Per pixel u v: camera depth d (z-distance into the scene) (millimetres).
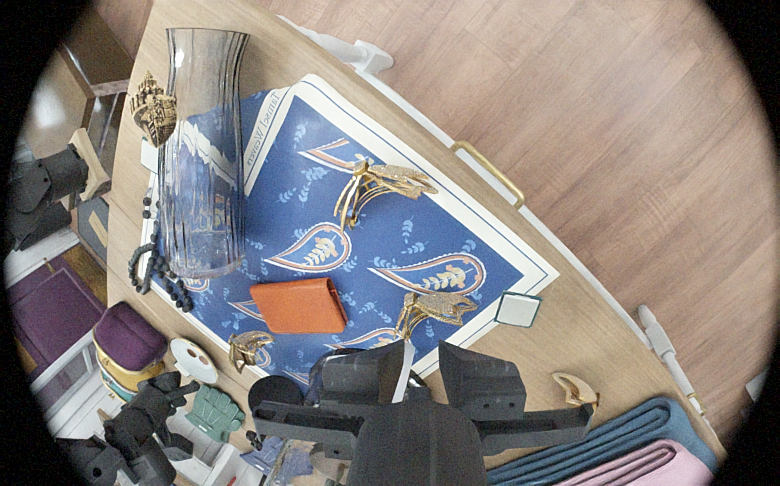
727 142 724
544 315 283
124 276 433
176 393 404
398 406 127
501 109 897
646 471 238
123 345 419
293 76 237
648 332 942
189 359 474
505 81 857
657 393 296
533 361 311
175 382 426
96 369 1117
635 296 1052
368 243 291
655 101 756
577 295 266
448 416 121
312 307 326
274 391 399
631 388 300
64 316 1466
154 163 305
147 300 442
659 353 849
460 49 844
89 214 1625
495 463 419
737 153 724
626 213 933
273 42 226
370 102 234
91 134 1114
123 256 409
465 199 252
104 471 243
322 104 242
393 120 237
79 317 1543
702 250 902
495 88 873
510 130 918
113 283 456
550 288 270
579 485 284
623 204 923
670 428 257
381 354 170
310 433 142
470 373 149
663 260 963
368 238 289
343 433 140
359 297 323
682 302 1008
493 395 136
